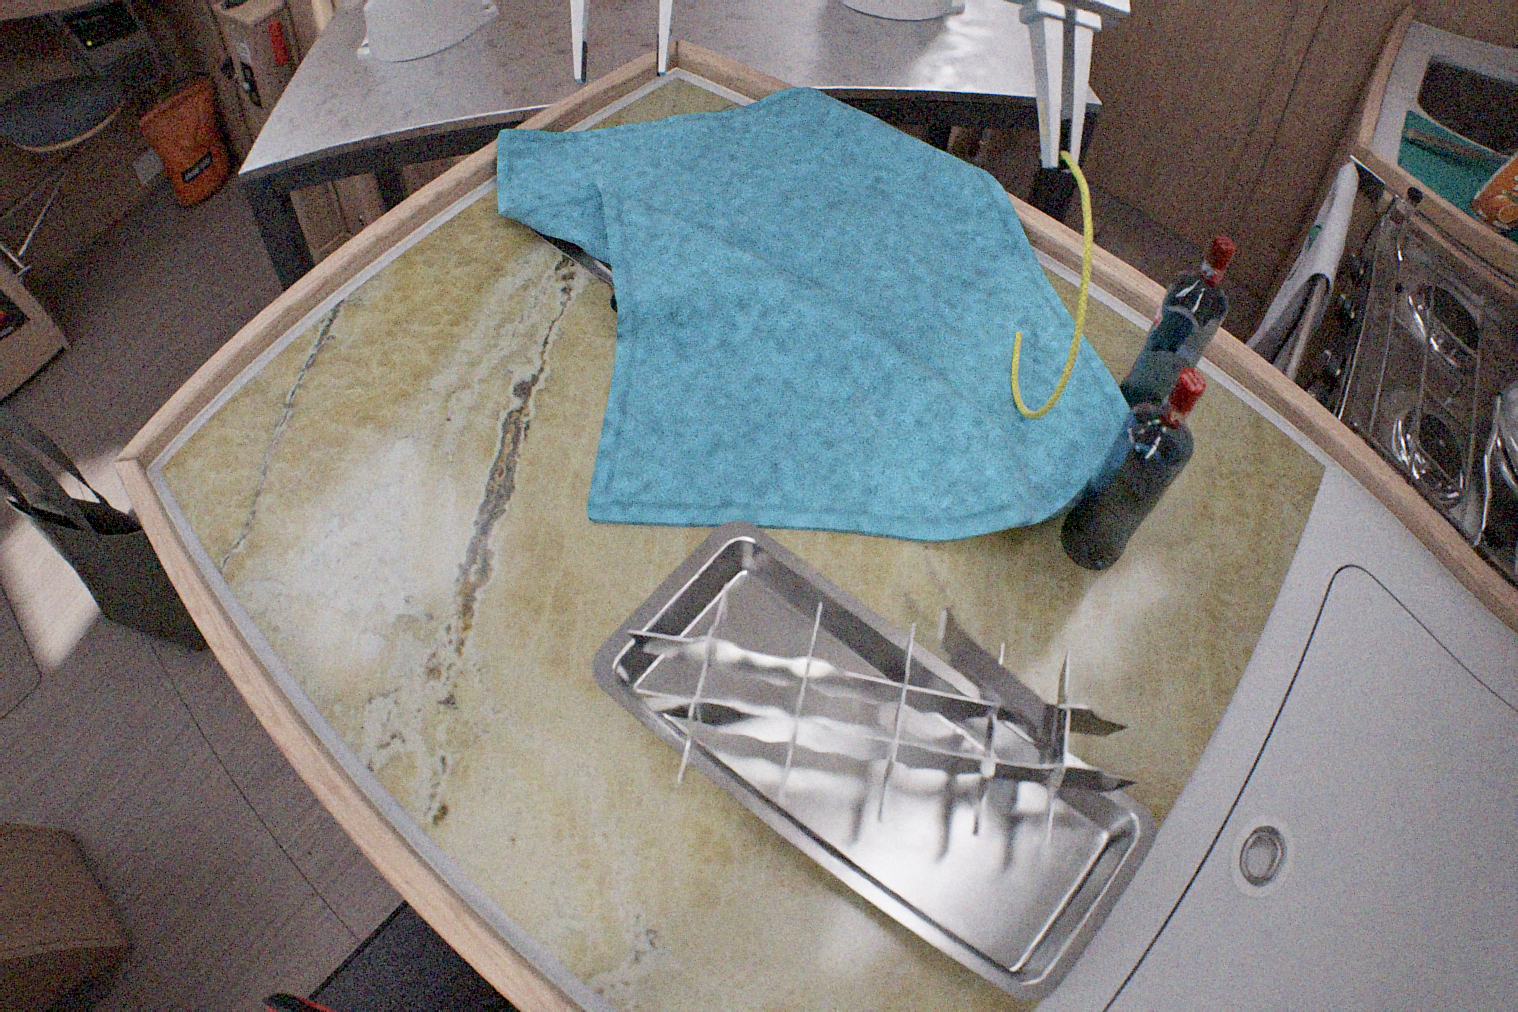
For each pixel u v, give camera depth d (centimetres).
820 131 68.6
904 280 61.1
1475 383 64.7
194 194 198.9
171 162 185.0
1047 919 39.9
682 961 38.7
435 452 52.9
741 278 57.9
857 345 55.6
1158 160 189.1
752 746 44.5
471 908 39.0
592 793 43.0
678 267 57.4
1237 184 175.6
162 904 109.8
